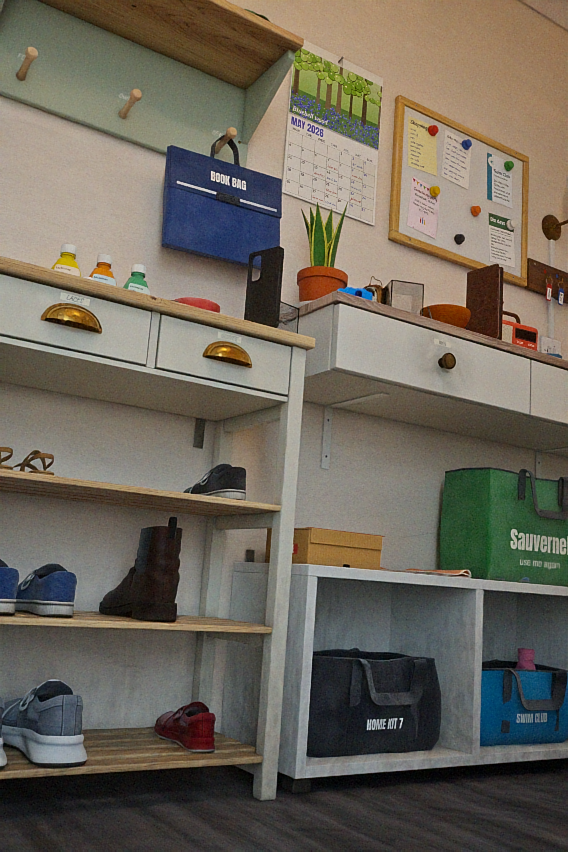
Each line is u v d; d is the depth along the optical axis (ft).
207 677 5.634
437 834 4.344
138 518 5.626
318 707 5.235
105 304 4.601
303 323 5.871
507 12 8.460
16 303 4.330
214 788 4.967
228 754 4.785
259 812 4.519
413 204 7.336
